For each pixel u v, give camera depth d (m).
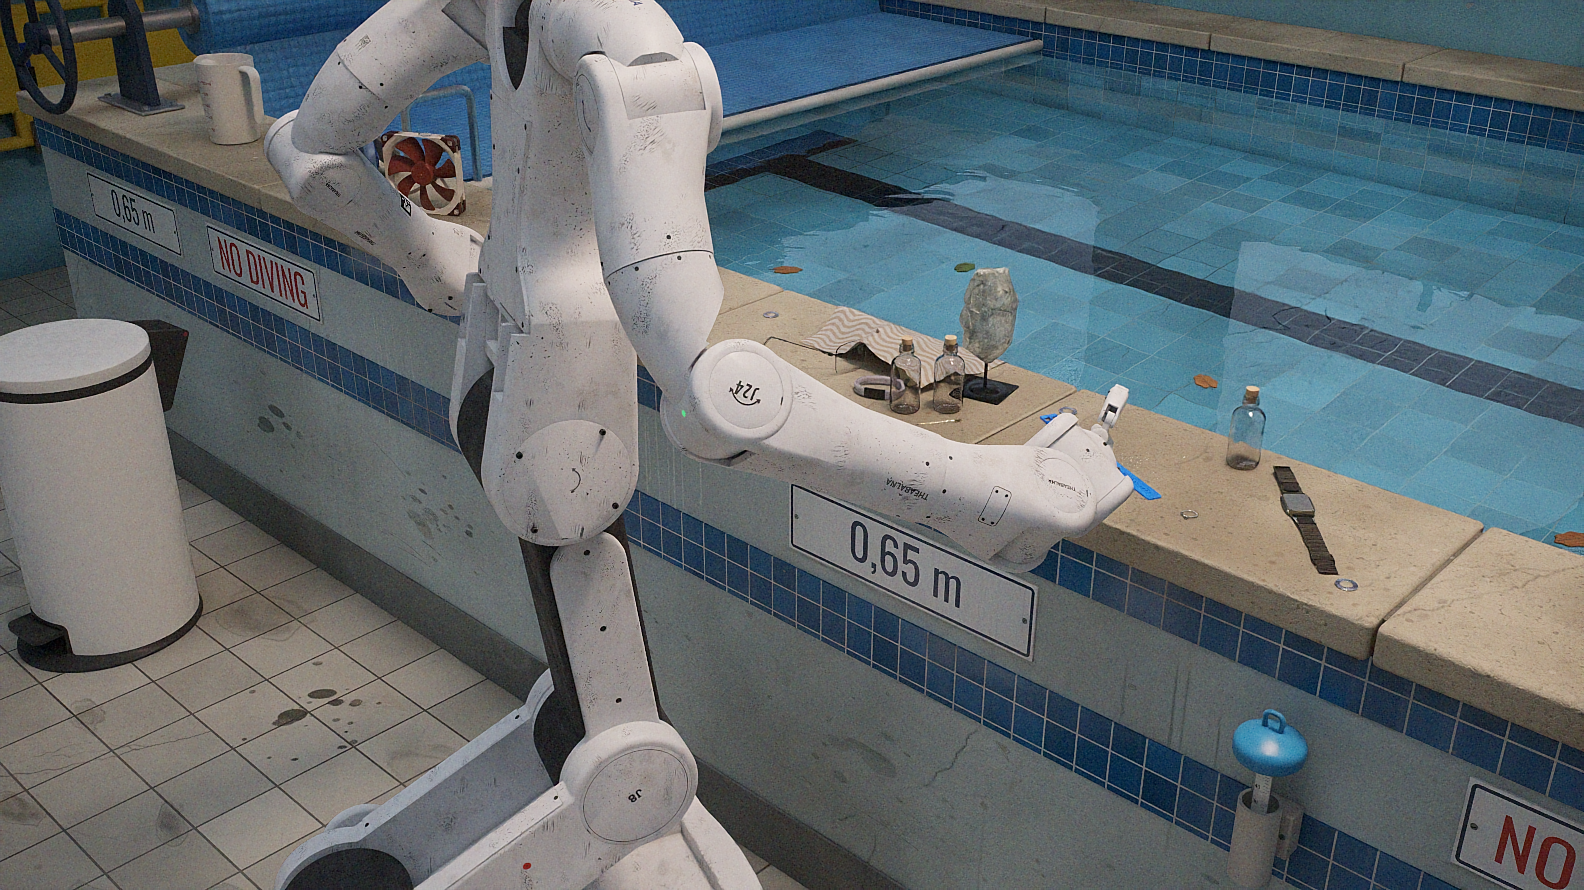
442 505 2.856
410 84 1.650
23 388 2.728
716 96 1.273
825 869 2.376
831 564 2.140
